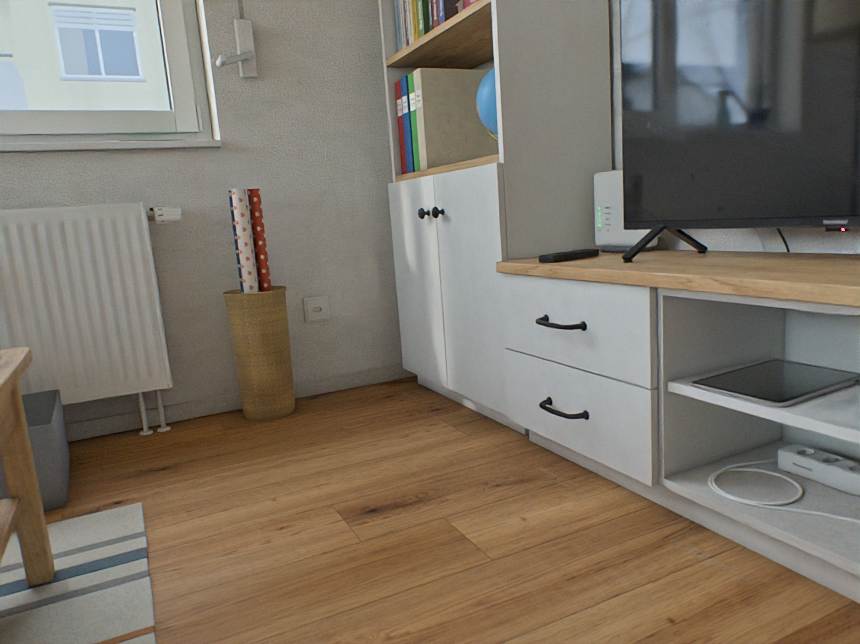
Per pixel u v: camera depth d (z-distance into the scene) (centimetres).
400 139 213.0
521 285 150.6
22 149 177.0
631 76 135.8
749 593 96.8
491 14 161.5
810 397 102.0
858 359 117.9
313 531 126.2
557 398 144.0
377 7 218.2
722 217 120.5
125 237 182.6
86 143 183.5
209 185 202.1
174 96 204.9
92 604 105.6
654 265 122.4
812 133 103.1
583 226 169.0
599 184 161.9
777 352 130.1
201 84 209.7
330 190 219.3
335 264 223.4
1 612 105.3
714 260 123.5
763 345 127.9
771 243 133.9
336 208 221.0
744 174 115.1
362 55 218.0
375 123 223.1
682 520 119.9
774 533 100.3
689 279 104.2
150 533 130.4
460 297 181.8
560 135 162.1
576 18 159.7
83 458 177.8
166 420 204.3
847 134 98.3
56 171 183.7
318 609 100.7
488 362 172.7
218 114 200.6
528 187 160.0
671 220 131.7
